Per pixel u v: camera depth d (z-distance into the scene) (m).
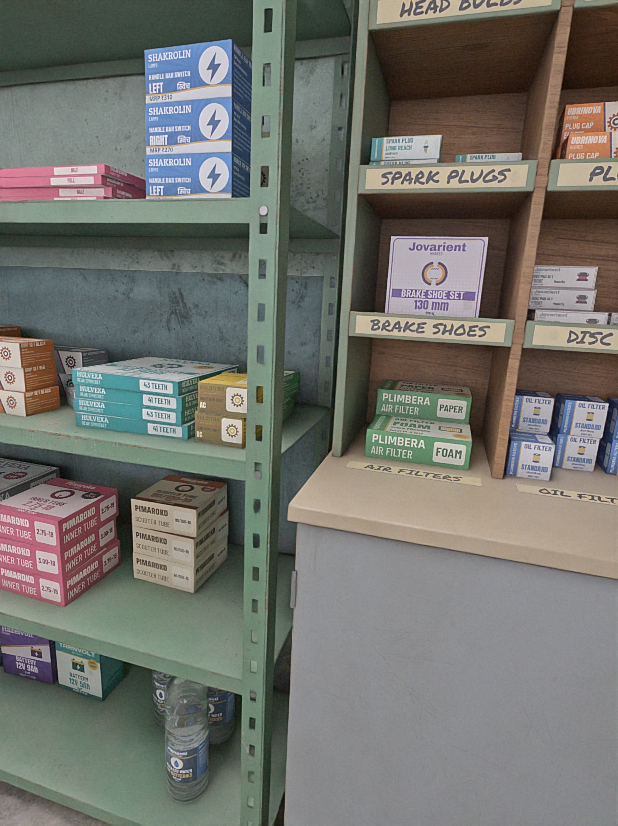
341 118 0.826
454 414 0.769
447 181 0.589
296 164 0.870
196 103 0.581
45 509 0.836
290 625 0.819
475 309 0.680
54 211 0.623
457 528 0.505
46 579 0.837
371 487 0.604
